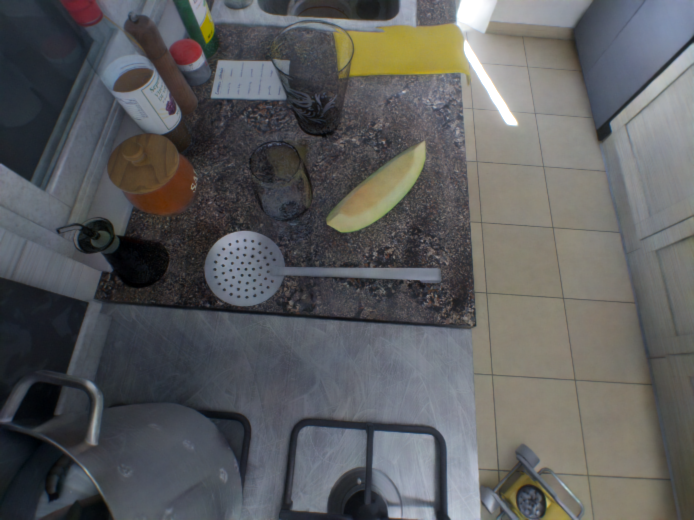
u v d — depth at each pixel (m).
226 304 0.521
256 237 0.542
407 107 0.656
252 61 0.684
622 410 1.273
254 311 0.525
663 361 1.267
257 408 0.482
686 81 1.186
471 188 1.588
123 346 0.507
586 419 1.261
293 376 0.497
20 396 0.247
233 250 0.532
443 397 0.491
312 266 0.544
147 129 0.537
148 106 0.497
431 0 0.762
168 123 0.540
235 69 0.676
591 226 1.533
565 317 1.390
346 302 0.525
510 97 1.779
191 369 0.498
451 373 0.502
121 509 0.212
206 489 0.318
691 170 1.152
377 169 0.607
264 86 0.663
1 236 0.371
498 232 1.514
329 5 0.901
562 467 1.206
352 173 0.604
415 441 0.471
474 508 0.445
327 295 0.528
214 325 0.520
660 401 1.266
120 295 0.523
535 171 1.626
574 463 1.211
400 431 0.461
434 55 0.700
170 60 0.549
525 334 1.364
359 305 0.524
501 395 1.285
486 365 1.321
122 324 0.518
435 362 0.507
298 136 0.628
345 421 0.466
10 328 0.389
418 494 0.449
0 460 0.315
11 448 0.317
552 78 1.831
